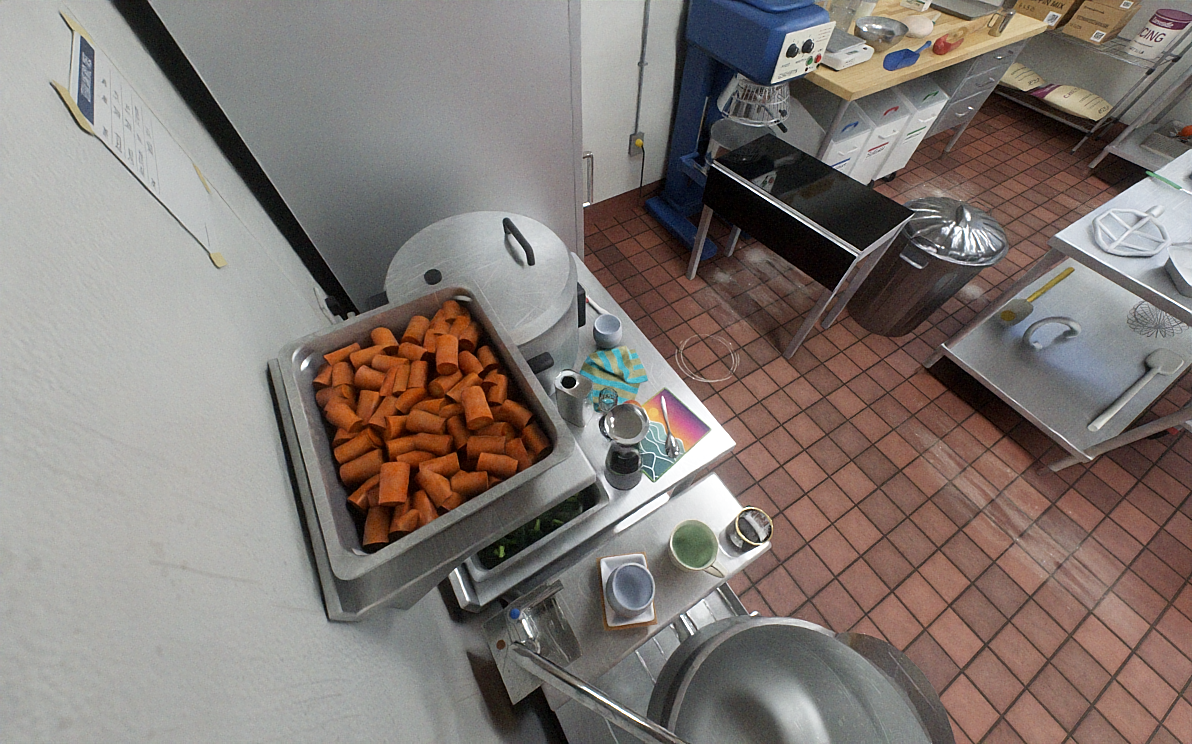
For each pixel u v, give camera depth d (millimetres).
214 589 292
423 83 941
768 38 1828
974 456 2050
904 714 720
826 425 2127
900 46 2470
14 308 250
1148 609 1703
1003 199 3179
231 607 299
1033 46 3772
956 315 2542
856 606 1691
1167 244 1519
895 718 746
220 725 247
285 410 526
